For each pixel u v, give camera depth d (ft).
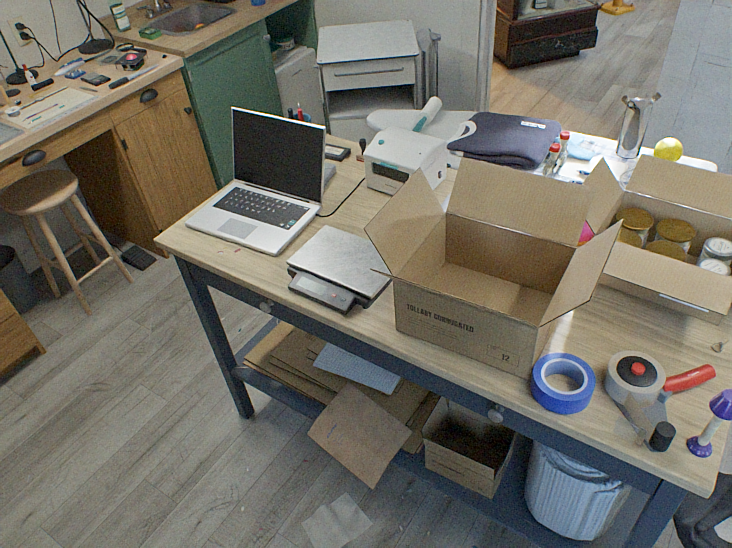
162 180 9.058
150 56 8.634
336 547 6.031
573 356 3.795
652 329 4.099
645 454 3.414
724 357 3.877
